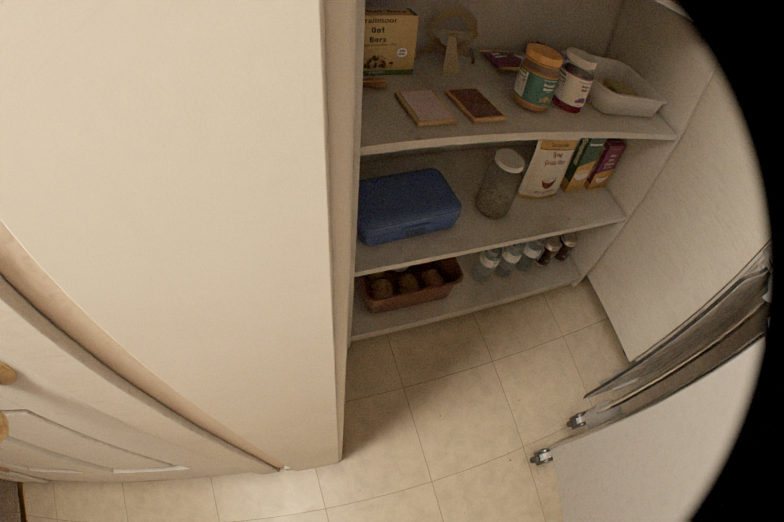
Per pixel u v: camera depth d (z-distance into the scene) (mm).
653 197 873
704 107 575
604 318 1220
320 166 126
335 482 969
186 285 163
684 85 578
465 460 988
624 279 1074
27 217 106
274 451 592
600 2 667
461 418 1061
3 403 286
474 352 1179
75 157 96
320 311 210
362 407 1094
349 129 122
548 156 856
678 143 714
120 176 107
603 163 912
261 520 903
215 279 165
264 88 97
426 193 880
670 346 546
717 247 646
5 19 52
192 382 259
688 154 688
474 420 1055
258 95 99
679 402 447
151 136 100
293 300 194
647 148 793
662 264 882
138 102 89
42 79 71
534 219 935
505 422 1043
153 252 140
